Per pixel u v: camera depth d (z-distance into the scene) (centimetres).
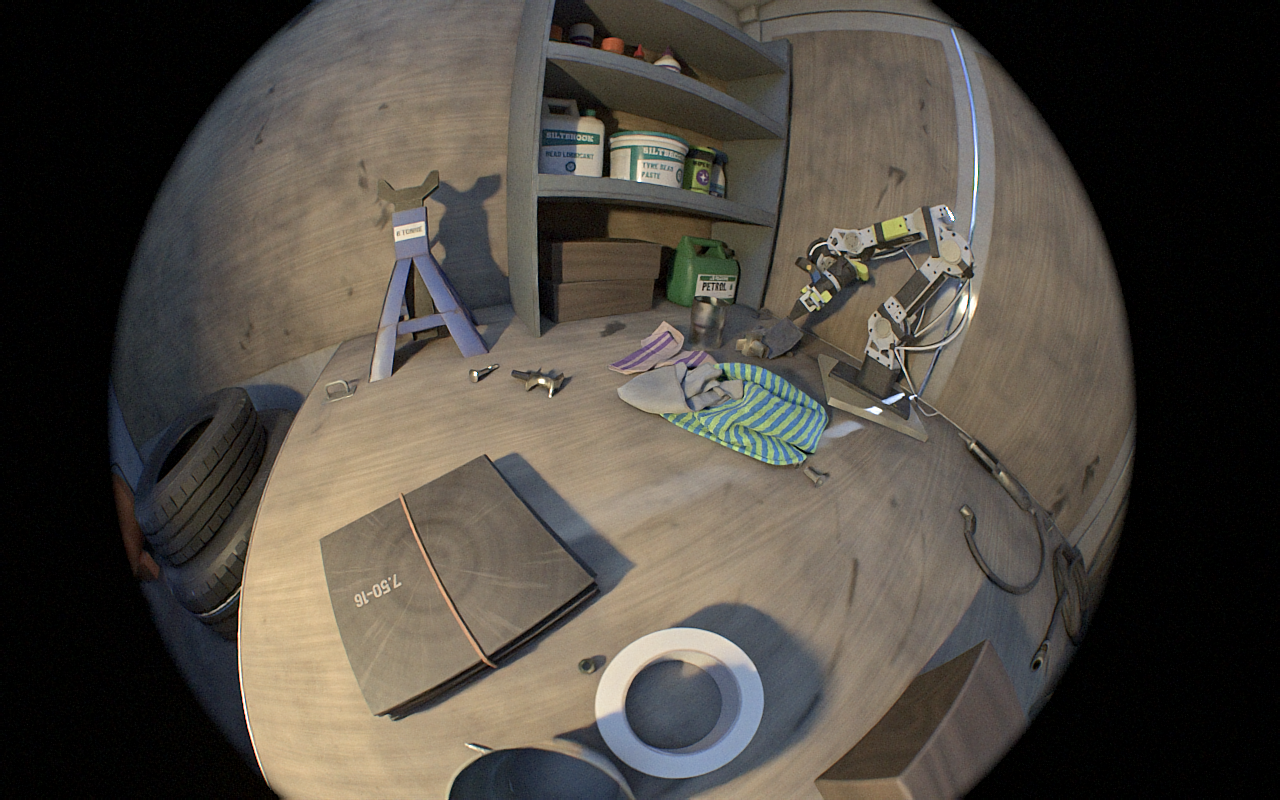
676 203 64.4
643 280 81.6
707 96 48.7
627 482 35.0
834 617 20.9
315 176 36.7
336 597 15.9
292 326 54.1
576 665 18.6
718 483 35.4
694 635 18.1
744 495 34.0
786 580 24.8
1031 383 28.2
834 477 36.5
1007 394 36.1
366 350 61.4
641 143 57.8
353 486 29.3
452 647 15.9
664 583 25.1
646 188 59.0
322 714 8.0
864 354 76.3
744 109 54.0
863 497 33.3
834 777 7.0
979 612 14.8
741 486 35.1
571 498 32.5
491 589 20.4
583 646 20.0
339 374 51.4
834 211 68.6
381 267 63.7
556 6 27.7
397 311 49.5
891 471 37.3
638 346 66.2
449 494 27.4
